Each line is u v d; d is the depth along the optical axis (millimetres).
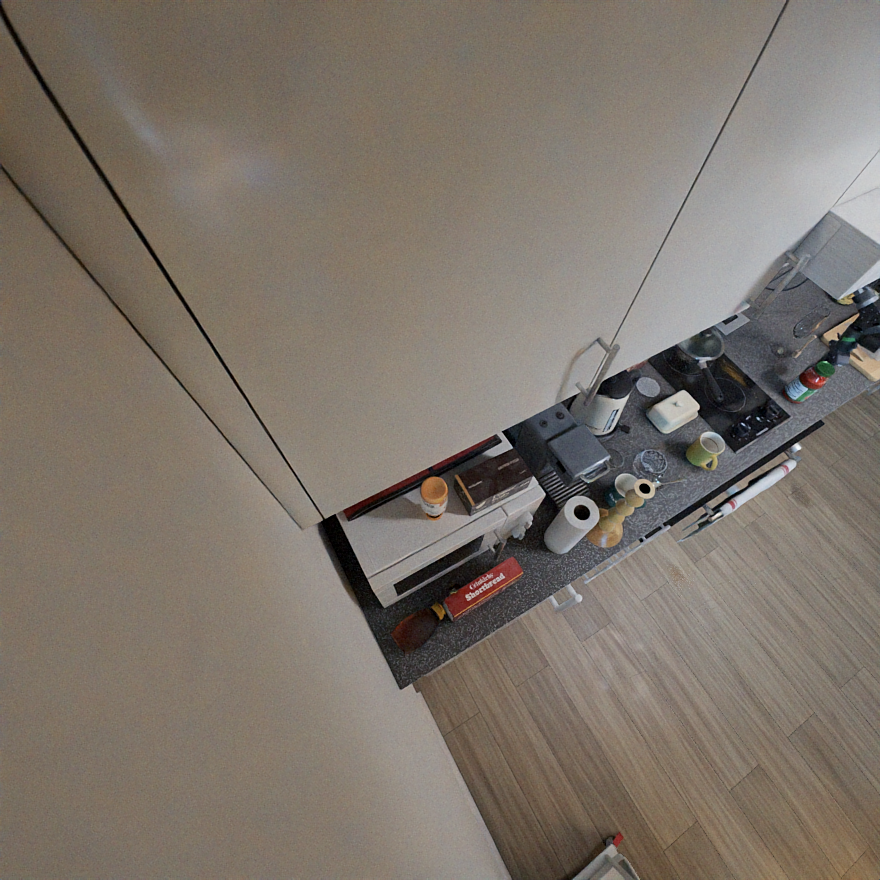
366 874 249
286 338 405
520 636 1998
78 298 245
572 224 482
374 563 977
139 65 218
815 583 2158
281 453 566
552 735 1817
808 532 2285
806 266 905
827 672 1966
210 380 398
